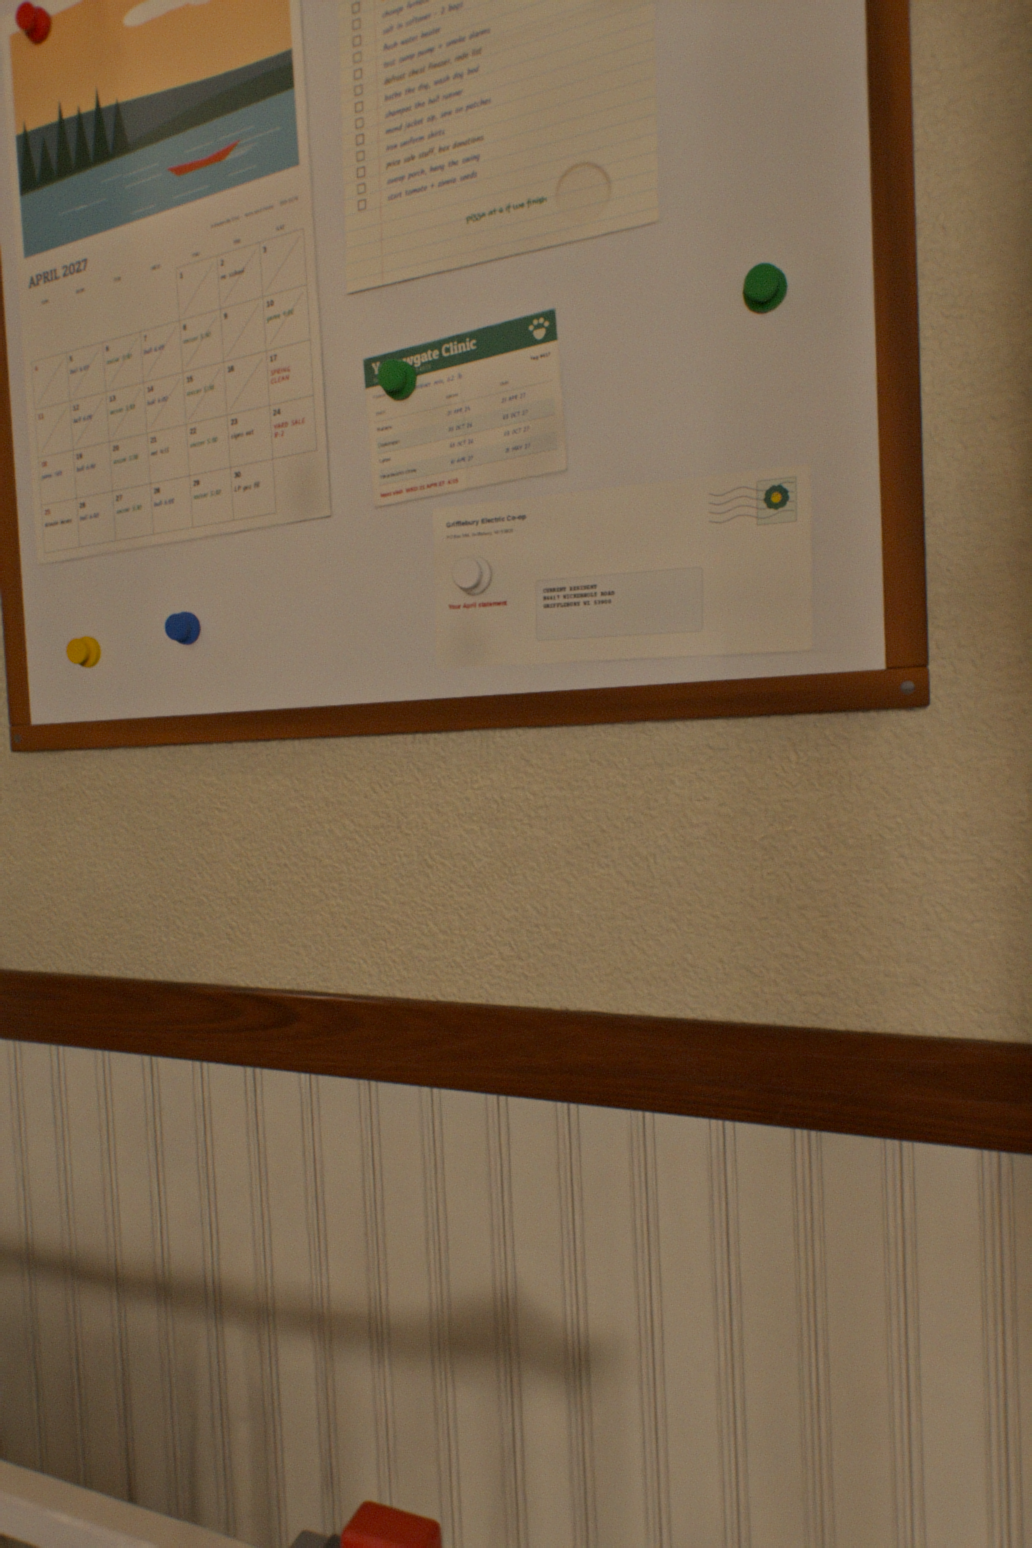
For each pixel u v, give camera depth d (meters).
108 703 0.759
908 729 0.543
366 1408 0.711
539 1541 0.661
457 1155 0.670
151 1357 0.791
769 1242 0.589
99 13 0.726
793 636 0.554
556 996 0.635
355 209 0.650
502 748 0.641
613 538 0.592
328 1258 0.717
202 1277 0.765
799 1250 0.582
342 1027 0.687
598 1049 0.612
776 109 0.544
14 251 0.773
